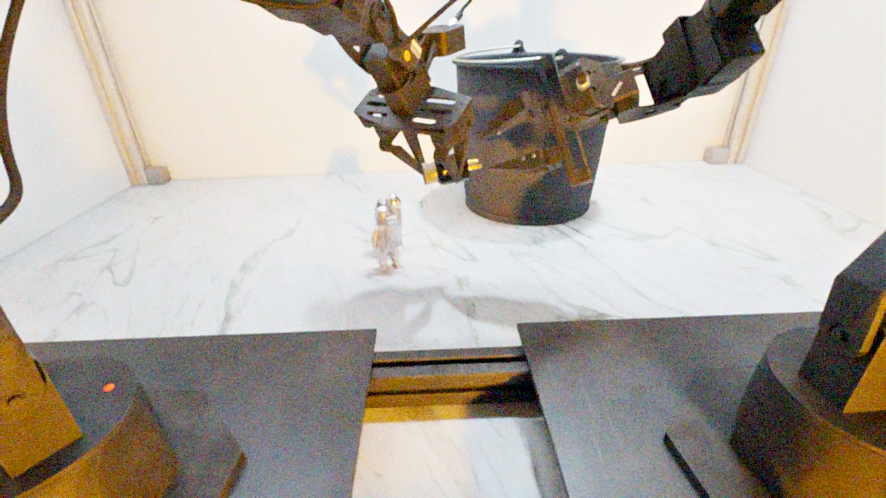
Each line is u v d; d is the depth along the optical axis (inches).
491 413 16.91
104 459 10.16
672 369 16.12
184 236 31.85
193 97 40.12
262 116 41.07
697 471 12.15
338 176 43.02
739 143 42.27
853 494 9.91
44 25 33.35
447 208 35.07
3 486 9.14
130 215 35.69
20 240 30.75
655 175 40.61
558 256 27.65
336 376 16.30
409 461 15.19
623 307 22.71
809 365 10.94
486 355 17.42
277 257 28.60
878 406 10.15
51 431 9.68
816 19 34.24
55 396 9.58
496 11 37.52
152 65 38.78
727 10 14.34
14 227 30.35
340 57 38.89
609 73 18.68
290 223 33.35
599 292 23.98
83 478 9.78
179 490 12.10
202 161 42.92
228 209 36.22
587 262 26.88
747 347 17.04
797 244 28.14
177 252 29.64
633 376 15.87
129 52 38.25
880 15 29.41
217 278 26.47
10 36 8.71
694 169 41.80
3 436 8.98
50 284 26.41
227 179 43.19
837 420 9.99
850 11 31.48
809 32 34.90
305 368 16.72
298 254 28.89
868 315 9.18
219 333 21.76
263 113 40.95
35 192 32.06
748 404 12.15
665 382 15.57
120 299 24.73
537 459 15.11
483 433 16.12
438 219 33.22
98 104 38.51
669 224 31.29
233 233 32.06
